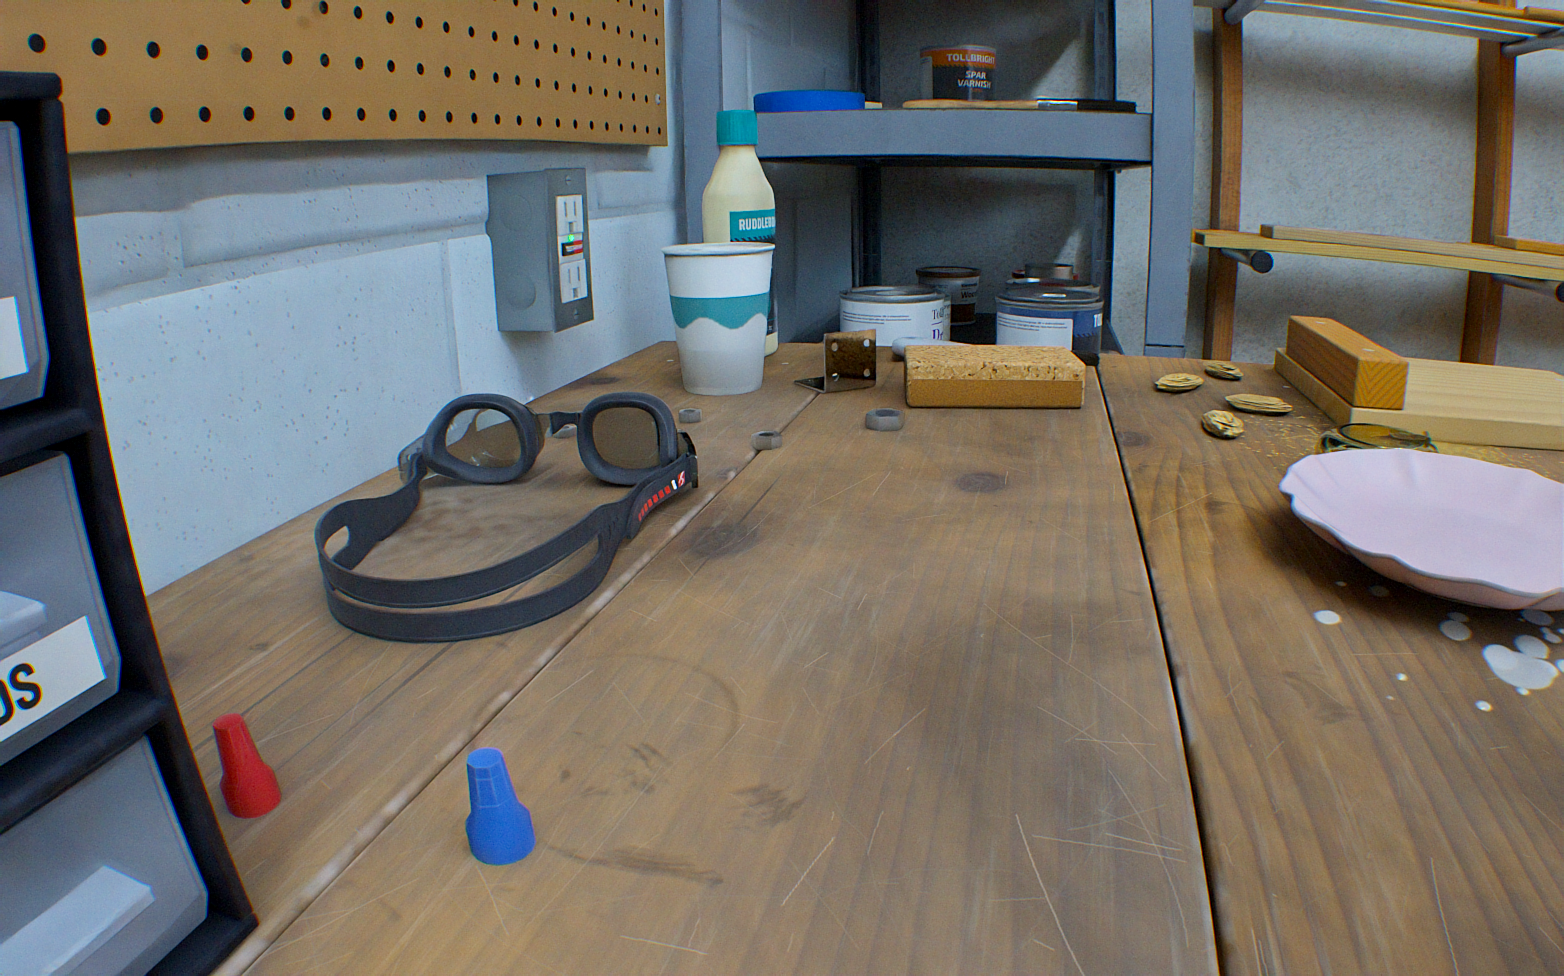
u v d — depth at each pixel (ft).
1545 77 4.287
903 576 1.102
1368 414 1.625
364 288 1.485
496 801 0.614
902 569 1.122
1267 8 4.317
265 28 1.096
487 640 0.954
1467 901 0.514
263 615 0.995
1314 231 4.171
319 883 0.586
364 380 1.507
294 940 0.524
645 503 1.272
